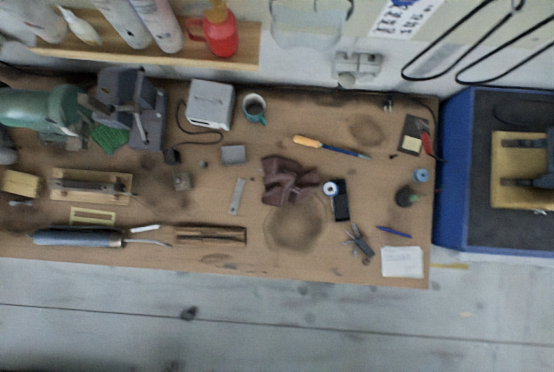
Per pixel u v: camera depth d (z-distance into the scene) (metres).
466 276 1.938
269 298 1.933
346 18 0.566
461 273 1.938
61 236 1.019
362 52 0.844
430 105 1.090
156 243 1.039
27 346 1.921
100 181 1.028
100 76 0.790
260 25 0.658
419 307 1.930
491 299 1.932
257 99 1.033
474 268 1.939
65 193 1.057
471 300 1.932
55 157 1.084
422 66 0.891
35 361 1.918
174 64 0.662
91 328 1.926
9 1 0.524
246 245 1.071
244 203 1.077
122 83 0.812
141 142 1.051
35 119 0.893
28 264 1.941
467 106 0.987
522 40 0.658
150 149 1.052
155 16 0.530
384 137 1.086
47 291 1.935
